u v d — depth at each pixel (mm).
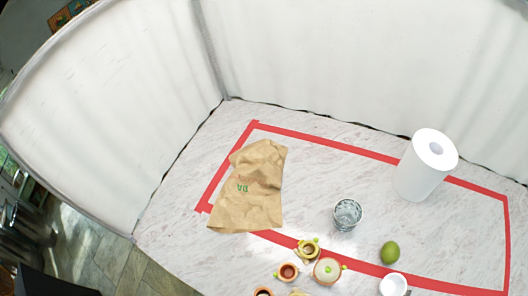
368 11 473
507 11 258
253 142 768
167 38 536
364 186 707
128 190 581
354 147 794
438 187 694
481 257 541
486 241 568
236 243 614
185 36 610
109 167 485
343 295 529
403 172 617
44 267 964
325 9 507
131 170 584
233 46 713
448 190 685
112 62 378
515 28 278
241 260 587
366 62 625
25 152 171
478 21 336
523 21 244
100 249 1226
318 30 574
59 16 789
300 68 733
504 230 579
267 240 620
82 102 328
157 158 695
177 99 698
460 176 715
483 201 651
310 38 612
